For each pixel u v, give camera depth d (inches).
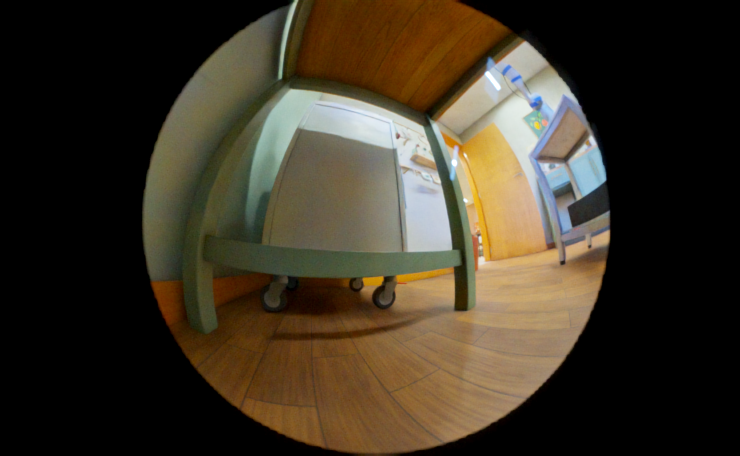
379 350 6.09
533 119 32.01
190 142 2.53
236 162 6.69
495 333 4.87
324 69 10.70
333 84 12.35
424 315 11.22
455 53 7.32
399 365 4.52
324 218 13.50
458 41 5.38
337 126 17.62
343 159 16.36
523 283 11.27
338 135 17.18
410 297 18.87
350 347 6.35
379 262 8.50
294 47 5.56
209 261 4.04
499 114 53.70
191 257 3.05
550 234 32.83
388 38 6.97
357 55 9.35
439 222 47.51
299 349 5.17
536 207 38.49
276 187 11.98
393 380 3.43
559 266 9.08
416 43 7.28
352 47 8.11
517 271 19.09
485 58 5.91
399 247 16.07
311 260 6.93
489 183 65.18
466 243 12.02
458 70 9.77
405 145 51.32
